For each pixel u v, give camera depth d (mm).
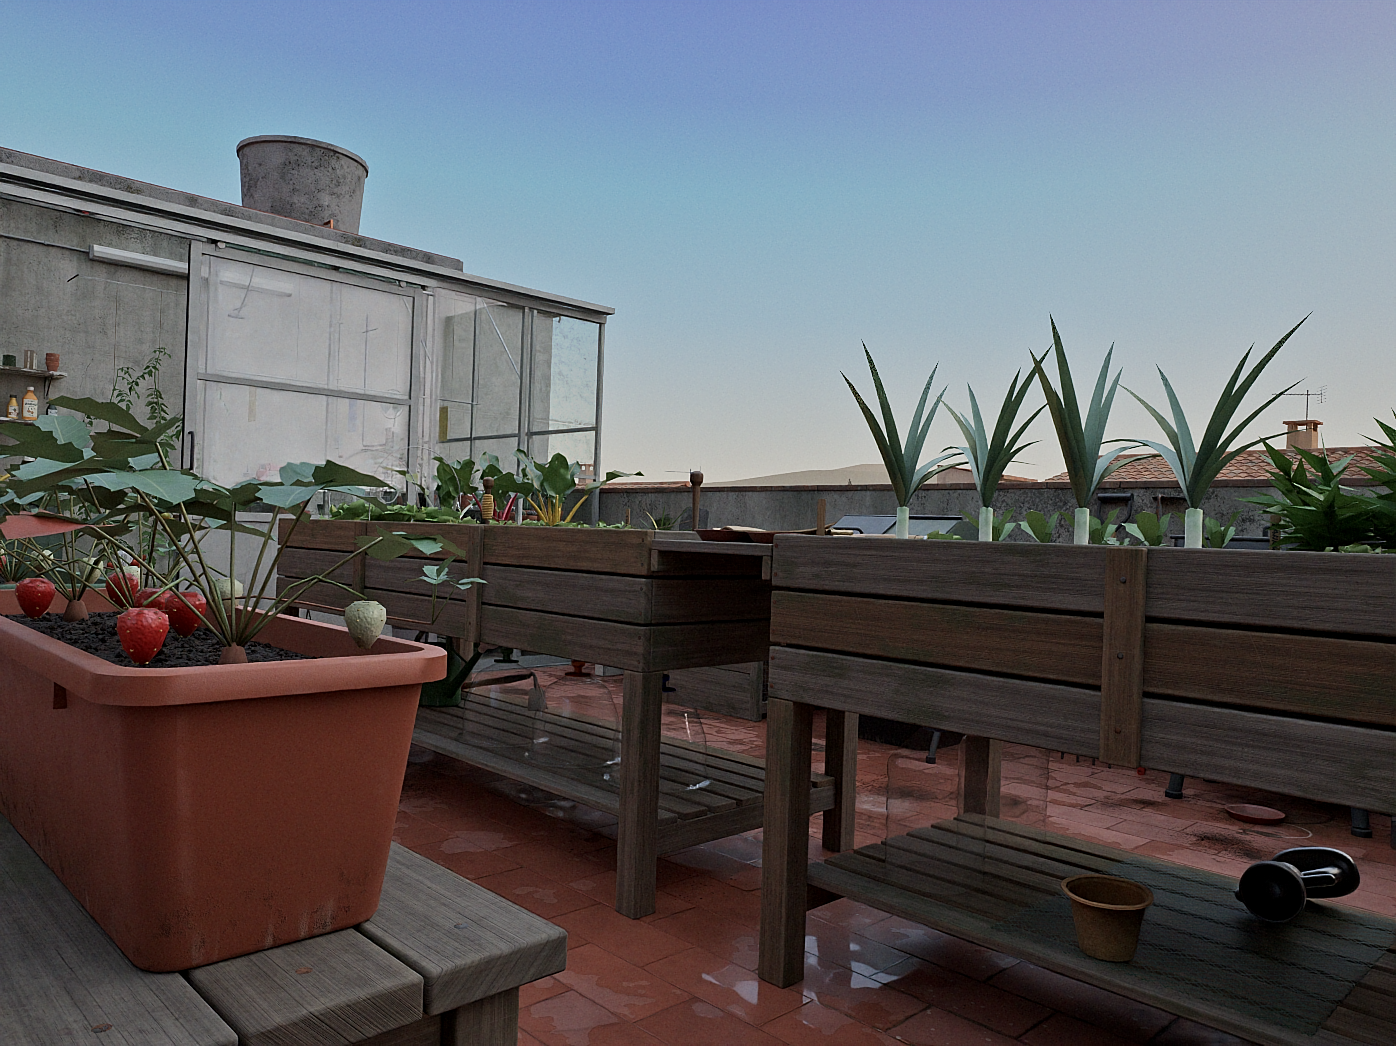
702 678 4487
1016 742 1442
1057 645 1401
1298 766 1183
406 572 2748
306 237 4655
